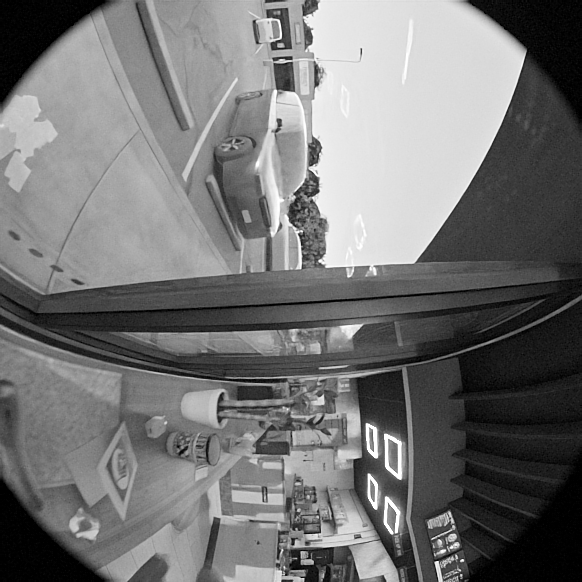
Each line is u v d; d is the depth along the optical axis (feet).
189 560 3.260
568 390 2.126
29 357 0.469
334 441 7.261
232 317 1.326
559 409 2.259
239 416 1.651
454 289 1.247
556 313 2.085
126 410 1.029
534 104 1.421
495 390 5.319
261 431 4.701
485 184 4.231
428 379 7.885
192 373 5.655
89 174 3.060
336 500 13.023
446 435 6.734
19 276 1.314
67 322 1.415
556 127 1.172
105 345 2.634
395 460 8.258
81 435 0.632
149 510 0.851
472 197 4.926
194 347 7.870
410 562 3.492
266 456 7.177
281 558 4.976
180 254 7.280
